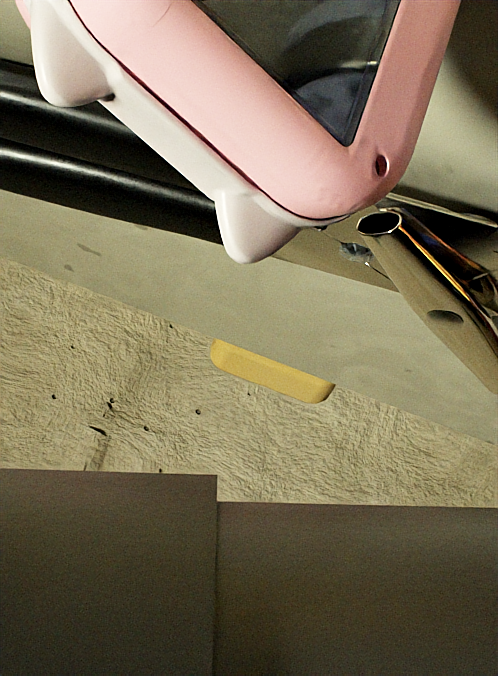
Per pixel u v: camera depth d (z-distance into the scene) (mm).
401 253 473
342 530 72
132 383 732
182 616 62
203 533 68
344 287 548
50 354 731
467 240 475
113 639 61
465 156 462
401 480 737
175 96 309
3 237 594
